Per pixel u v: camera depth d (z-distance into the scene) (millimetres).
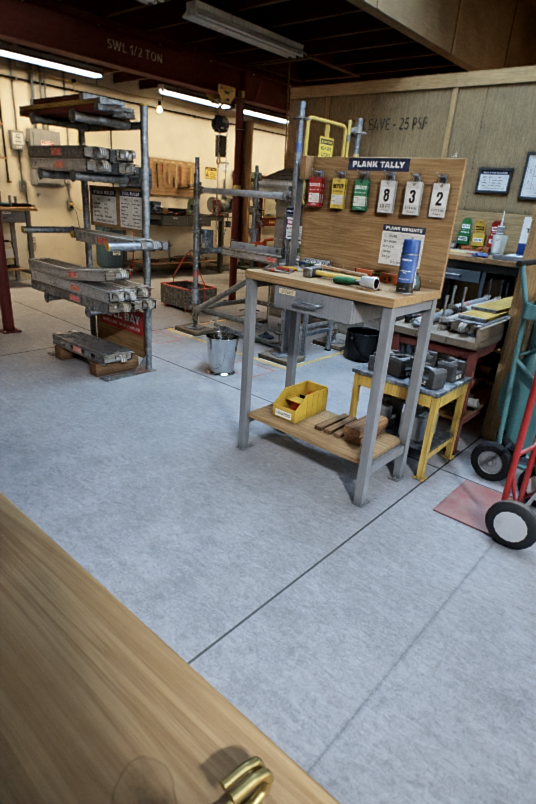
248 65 5292
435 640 1555
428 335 2204
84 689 406
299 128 3500
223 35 4352
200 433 2771
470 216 4107
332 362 4165
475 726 1304
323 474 2450
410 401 2318
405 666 1460
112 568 1748
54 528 1926
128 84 6875
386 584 1770
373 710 1326
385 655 1490
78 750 362
